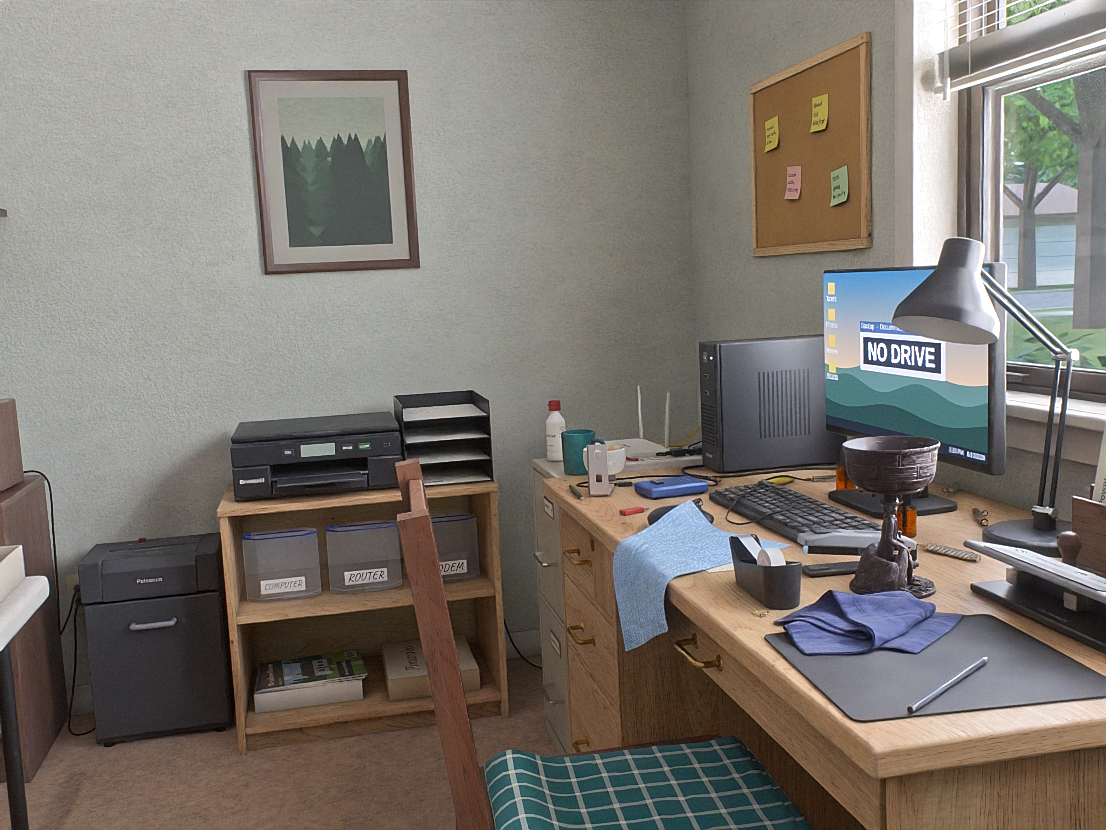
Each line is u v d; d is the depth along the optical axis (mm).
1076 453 1700
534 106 3189
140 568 2810
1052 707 1022
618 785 1506
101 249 2976
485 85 3151
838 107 2362
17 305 2946
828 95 2403
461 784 1205
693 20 3202
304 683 2868
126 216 2980
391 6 3070
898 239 2154
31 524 2835
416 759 2683
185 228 3016
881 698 1052
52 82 2904
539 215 3228
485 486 2814
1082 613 1247
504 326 3243
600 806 1455
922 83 2082
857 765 1048
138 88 2951
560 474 2485
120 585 2802
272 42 3012
